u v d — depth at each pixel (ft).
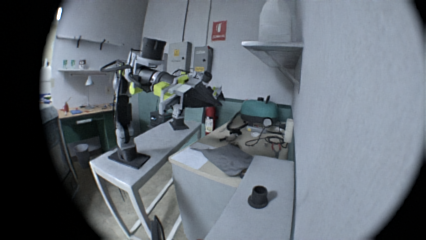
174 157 2.107
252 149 2.685
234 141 3.011
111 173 1.352
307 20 1.267
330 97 0.491
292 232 0.514
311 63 1.031
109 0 4.587
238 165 2.101
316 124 0.677
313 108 0.818
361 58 0.250
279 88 4.771
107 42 4.984
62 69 2.806
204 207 1.940
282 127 2.545
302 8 1.760
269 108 4.073
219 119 5.636
